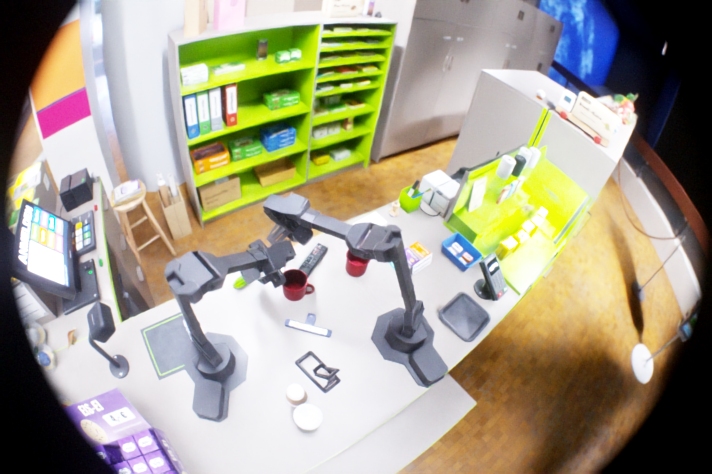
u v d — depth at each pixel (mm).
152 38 1696
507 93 1544
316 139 2766
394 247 760
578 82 5411
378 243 769
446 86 3198
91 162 1752
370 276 1194
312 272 1168
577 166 1354
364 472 861
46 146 1355
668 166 4997
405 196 1427
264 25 1675
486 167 1313
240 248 2355
